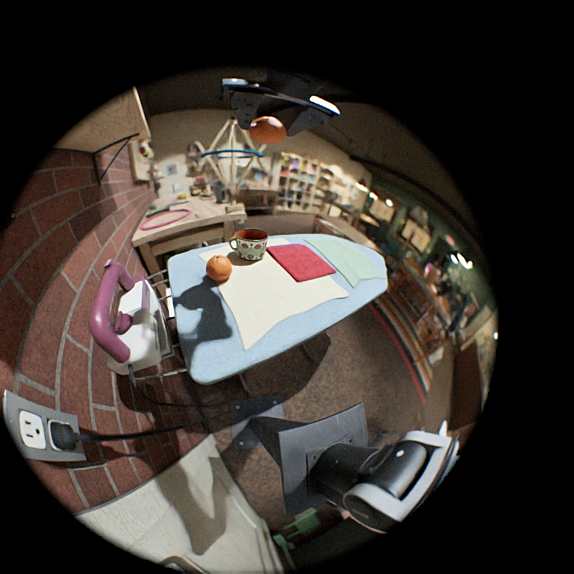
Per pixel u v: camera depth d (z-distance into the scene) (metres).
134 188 0.568
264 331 0.248
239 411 0.890
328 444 0.143
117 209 0.366
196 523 0.103
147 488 0.108
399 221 2.785
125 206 0.452
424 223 0.543
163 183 1.978
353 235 1.119
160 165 1.581
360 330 1.283
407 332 1.268
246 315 0.267
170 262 0.366
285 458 0.139
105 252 0.301
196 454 0.407
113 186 0.284
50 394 0.058
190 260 0.368
